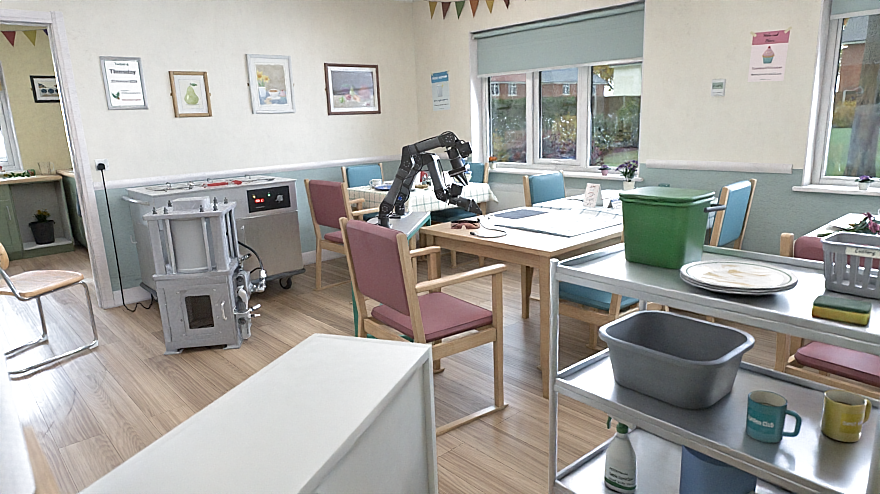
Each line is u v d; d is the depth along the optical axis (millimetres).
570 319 3775
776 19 3513
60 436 2575
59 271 3630
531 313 3916
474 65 5490
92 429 2624
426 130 6085
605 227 2957
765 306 1261
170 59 4436
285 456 1008
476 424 2539
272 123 5066
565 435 2426
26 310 4417
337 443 1043
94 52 4096
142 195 3979
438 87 5827
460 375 3024
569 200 3898
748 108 3722
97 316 4209
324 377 1313
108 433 2584
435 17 5677
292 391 1251
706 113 3923
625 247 1676
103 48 4129
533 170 5222
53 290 3347
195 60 4559
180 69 4495
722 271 1475
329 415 1143
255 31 4846
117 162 4297
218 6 4616
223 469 977
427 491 1548
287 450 1027
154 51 4353
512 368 3083
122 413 2761
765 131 3673
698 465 1532
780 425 1330
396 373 1319
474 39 5413
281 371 1353
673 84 4054
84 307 4435
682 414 1483
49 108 6503
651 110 4209
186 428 1115
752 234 3846
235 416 1153
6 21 3778
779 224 3712
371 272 2496
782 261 1587
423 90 6004
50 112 6515
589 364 1790
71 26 3983
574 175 4768
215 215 3309
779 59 3540
